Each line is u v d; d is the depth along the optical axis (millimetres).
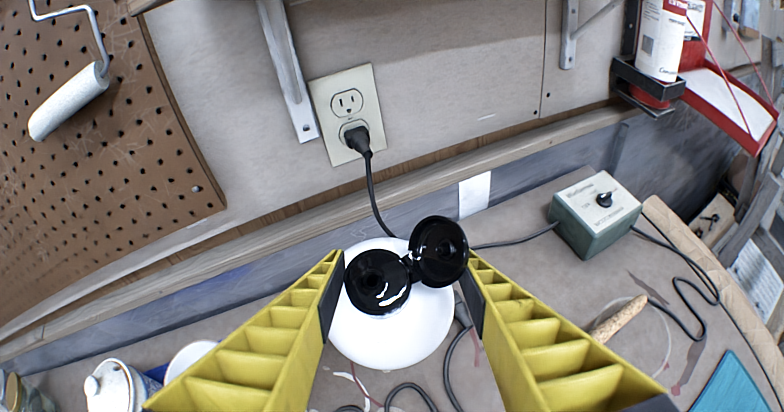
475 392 334
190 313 425
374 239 177
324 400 346
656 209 489
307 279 122
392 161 439
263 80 306
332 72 332
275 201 407
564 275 419
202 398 60
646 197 838
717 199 1110
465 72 391
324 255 457
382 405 336
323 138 378
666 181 854
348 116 368
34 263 246
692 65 574
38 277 259
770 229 1179
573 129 491
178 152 293
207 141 320
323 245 445
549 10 366
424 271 139
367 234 464
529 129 517
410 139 428
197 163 306
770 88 410
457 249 129
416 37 339
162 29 223
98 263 309
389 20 315
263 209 407
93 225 279
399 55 347
